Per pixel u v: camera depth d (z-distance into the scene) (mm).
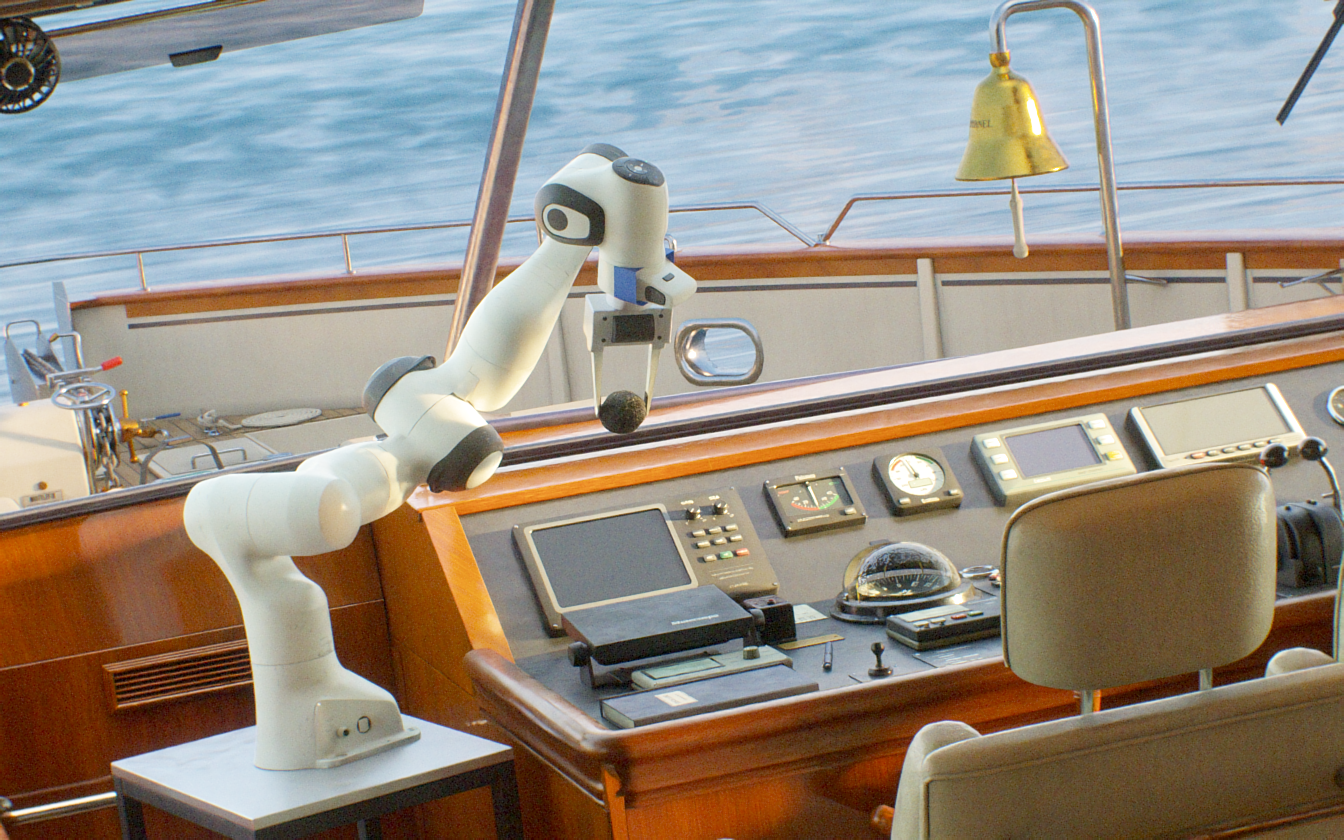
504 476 4856
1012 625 2903
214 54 3977
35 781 4922
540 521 4720
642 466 4828
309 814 4099
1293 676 2980
